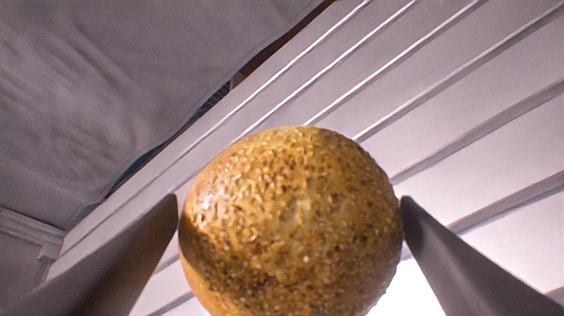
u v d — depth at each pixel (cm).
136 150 70.5
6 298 70.6
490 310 8.1
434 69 33.1
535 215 22.7
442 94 31.3
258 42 56.5
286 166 12.0
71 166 69.9
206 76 59.8
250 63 271.2
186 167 56.7
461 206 26.0
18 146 65.5
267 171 12.0
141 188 64.9
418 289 25.4
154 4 51.9
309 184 11.8
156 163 65.1
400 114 34.2
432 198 27.7
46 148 66.9
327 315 12.4
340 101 40.1
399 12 39.9
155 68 57.9
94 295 8.6
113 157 71.3
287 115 45.0
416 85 33.6
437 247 10.8
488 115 27.7
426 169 29.1
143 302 47.8
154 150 175.5
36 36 52.0
